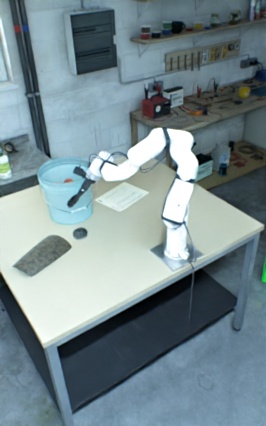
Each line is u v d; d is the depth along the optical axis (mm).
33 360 2219
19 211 2326
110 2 2998
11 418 2185
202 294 2589
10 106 2913
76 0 2841
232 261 3190
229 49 3873
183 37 3274
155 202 2357
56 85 3047
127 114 3572
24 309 1693
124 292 1756
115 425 2134
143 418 2160
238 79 4221
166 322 2409
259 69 4344
